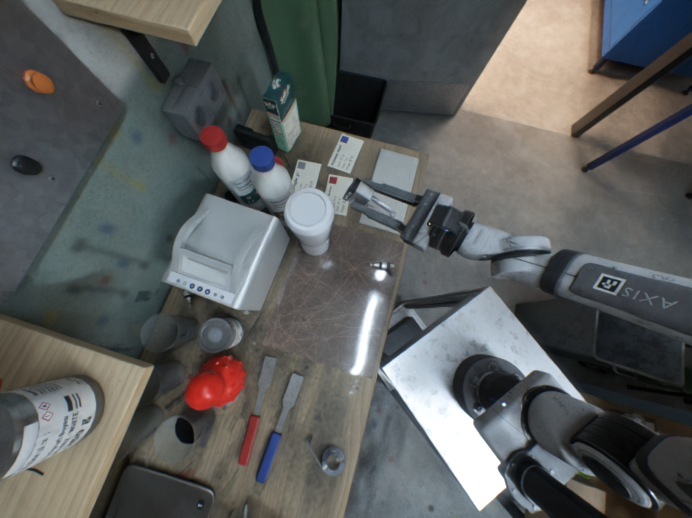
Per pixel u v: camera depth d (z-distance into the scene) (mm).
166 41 431
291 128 652
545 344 1200
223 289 451
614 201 1658
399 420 1352
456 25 1252
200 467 529
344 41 1368
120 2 269
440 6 1182
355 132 1294
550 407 387
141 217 484
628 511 1077
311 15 712
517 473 386
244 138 661
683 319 168
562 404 382
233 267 432
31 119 286
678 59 1233
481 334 622
